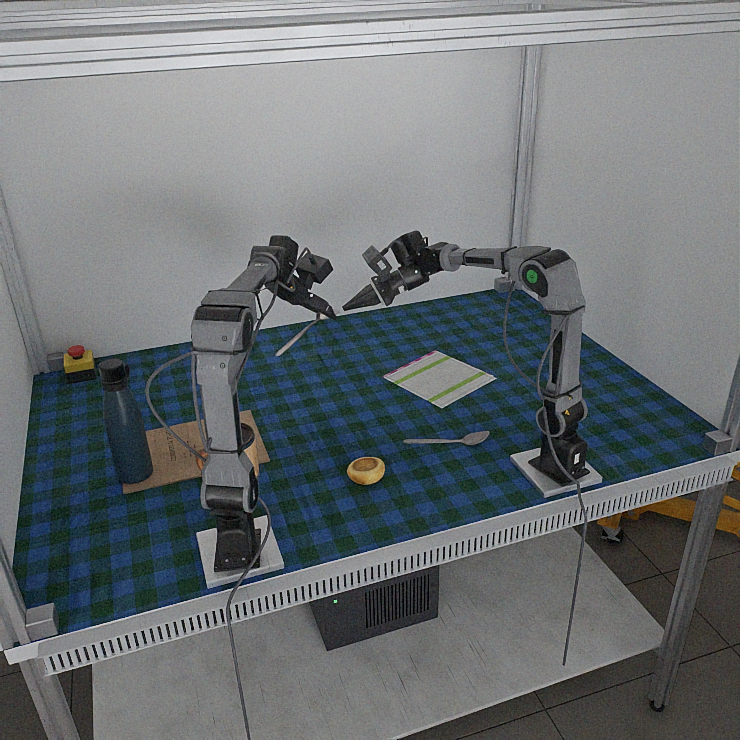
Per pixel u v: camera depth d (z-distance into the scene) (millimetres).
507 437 1565
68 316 1866
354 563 1252
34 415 1696
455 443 1551
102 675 1799
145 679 1785
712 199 1467
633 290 1755
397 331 2031
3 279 1708
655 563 2393
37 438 1611
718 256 1480
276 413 1675
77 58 793
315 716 1684
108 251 1825
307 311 2091
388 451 1532
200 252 1906
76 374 1814
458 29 911
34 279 1796
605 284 1855
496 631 1884
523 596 1985
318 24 852
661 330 1686
